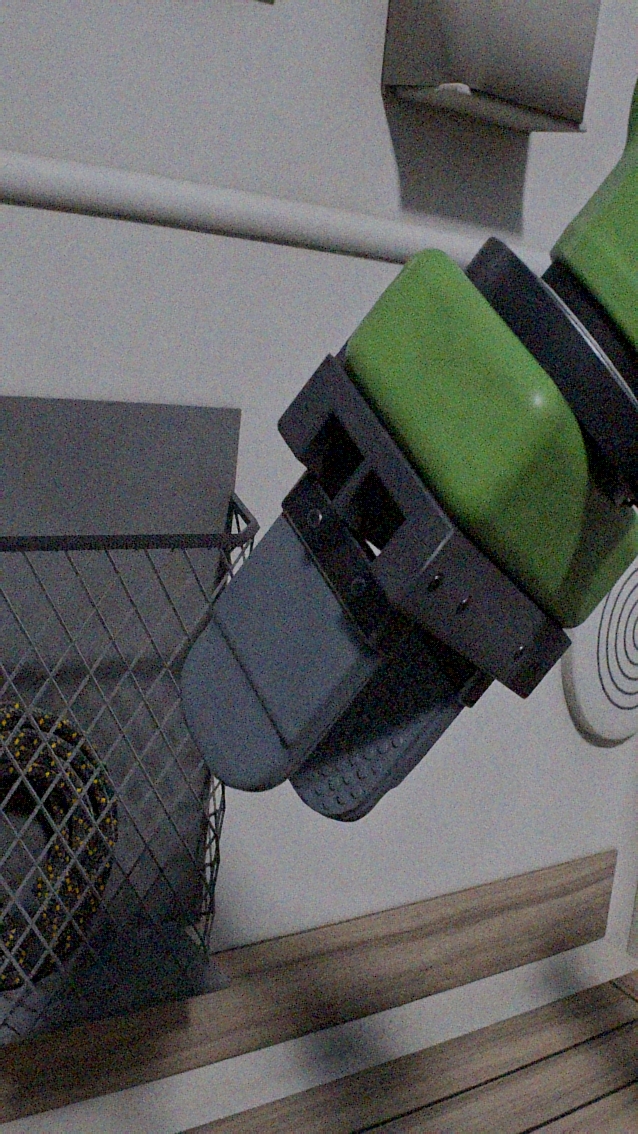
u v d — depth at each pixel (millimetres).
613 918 1028
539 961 977
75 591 661
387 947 861
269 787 298
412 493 270
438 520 266
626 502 317
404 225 747
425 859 872
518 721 904
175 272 664
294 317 716
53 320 627
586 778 967
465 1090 826
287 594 297
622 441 279
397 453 274
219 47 653
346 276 733
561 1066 865
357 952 843
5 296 609
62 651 663
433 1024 908
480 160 779
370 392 282
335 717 295
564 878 969
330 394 286
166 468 680
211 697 305
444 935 895
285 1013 814
